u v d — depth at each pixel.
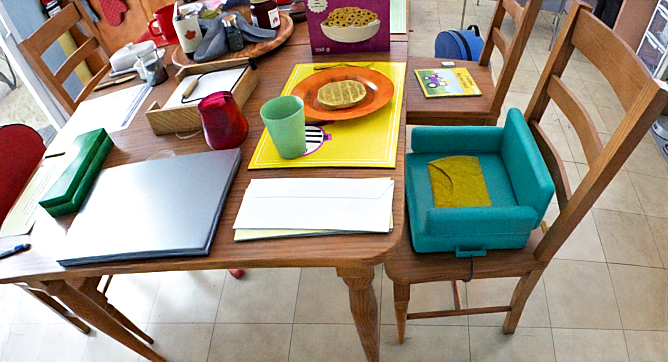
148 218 0.533
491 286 1.399
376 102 0.654
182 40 0.667
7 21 0.906
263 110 0.535
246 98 0.686
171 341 1.266
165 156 0.623
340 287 1.373
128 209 0.541
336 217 0.551
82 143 0.582
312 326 1.310
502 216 0.776
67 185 0.532
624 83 0.545
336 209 0.557
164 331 1.280
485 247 0.889
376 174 0.602
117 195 0.555
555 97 0.765
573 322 1.357
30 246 0.538
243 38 0.731
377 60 0.760
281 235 0.541
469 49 1.455
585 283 1.426
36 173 0.624
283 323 1.310
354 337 1.300
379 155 0.615
